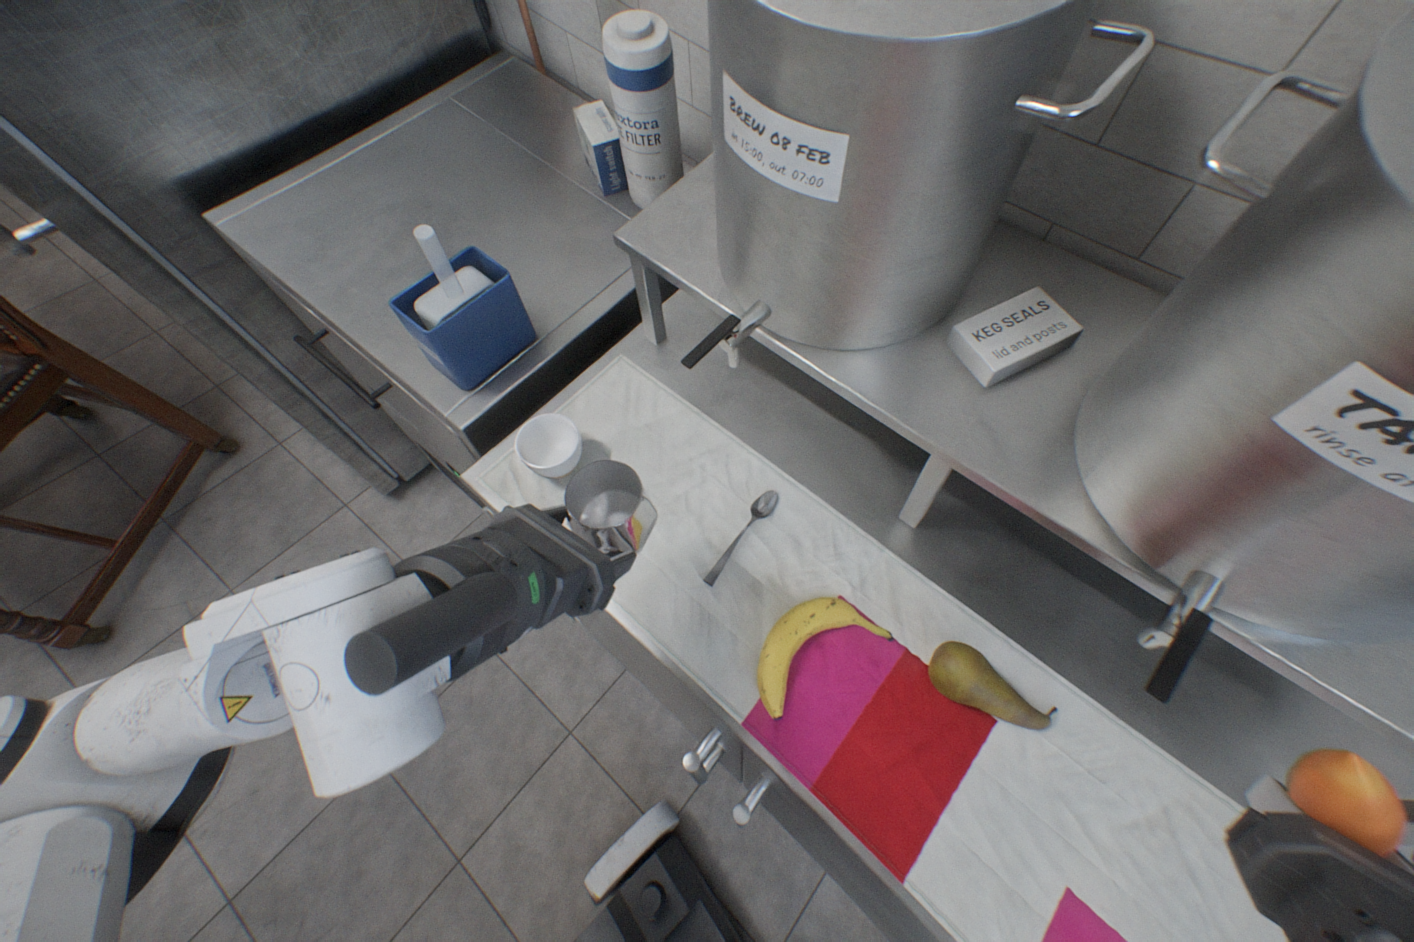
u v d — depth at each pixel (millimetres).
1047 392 708
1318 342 419
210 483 1937
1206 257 533
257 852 1514
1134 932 669
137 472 1959
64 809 474
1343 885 378
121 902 461
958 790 720
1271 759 737
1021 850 696
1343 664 578
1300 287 423
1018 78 499
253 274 1276
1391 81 399
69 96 1001
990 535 855
